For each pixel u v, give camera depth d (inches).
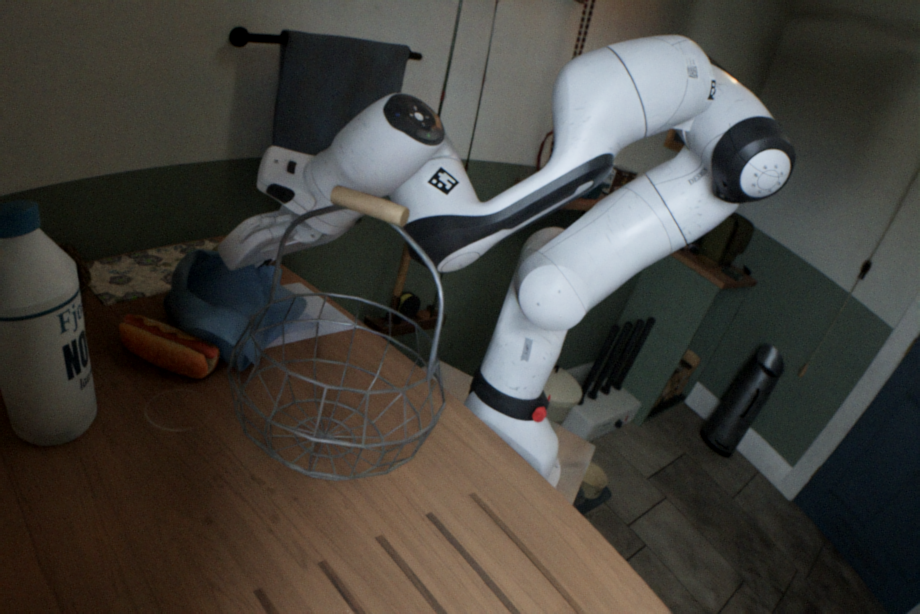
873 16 24.60
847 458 62.73
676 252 65.17
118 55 26.61
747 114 11.73
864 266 47.08
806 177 49.69
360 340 29.87
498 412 31.66
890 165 34.91
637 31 35.46
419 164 17.83
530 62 36.53
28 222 16.69
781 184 12.66
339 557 20.27
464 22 31.73
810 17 32.83
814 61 36.81
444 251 20.24
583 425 78.86
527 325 28.24
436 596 19.28
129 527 20.92
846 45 30.71
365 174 18.62
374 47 29.54
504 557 20.45
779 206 57.29
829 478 67.55
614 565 20.34
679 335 71.57
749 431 81.74
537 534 21.26
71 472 22.69
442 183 19.13
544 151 46.19
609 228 20.73
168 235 38.68
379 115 16.58
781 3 33.54
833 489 67.54
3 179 29.85
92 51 25.76
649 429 86.15
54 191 32.13
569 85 14.65
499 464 23.83
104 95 28.41
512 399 30.46
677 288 68.22
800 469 72.95
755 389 71.64
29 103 26.77
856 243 46.77
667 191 17.85
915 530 51.89
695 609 61.23
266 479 22.64
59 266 18.15
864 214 43.05
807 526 73.03
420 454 23.96
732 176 13.64
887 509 56.72
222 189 37.51
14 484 22.24
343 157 18.59
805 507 74.27
